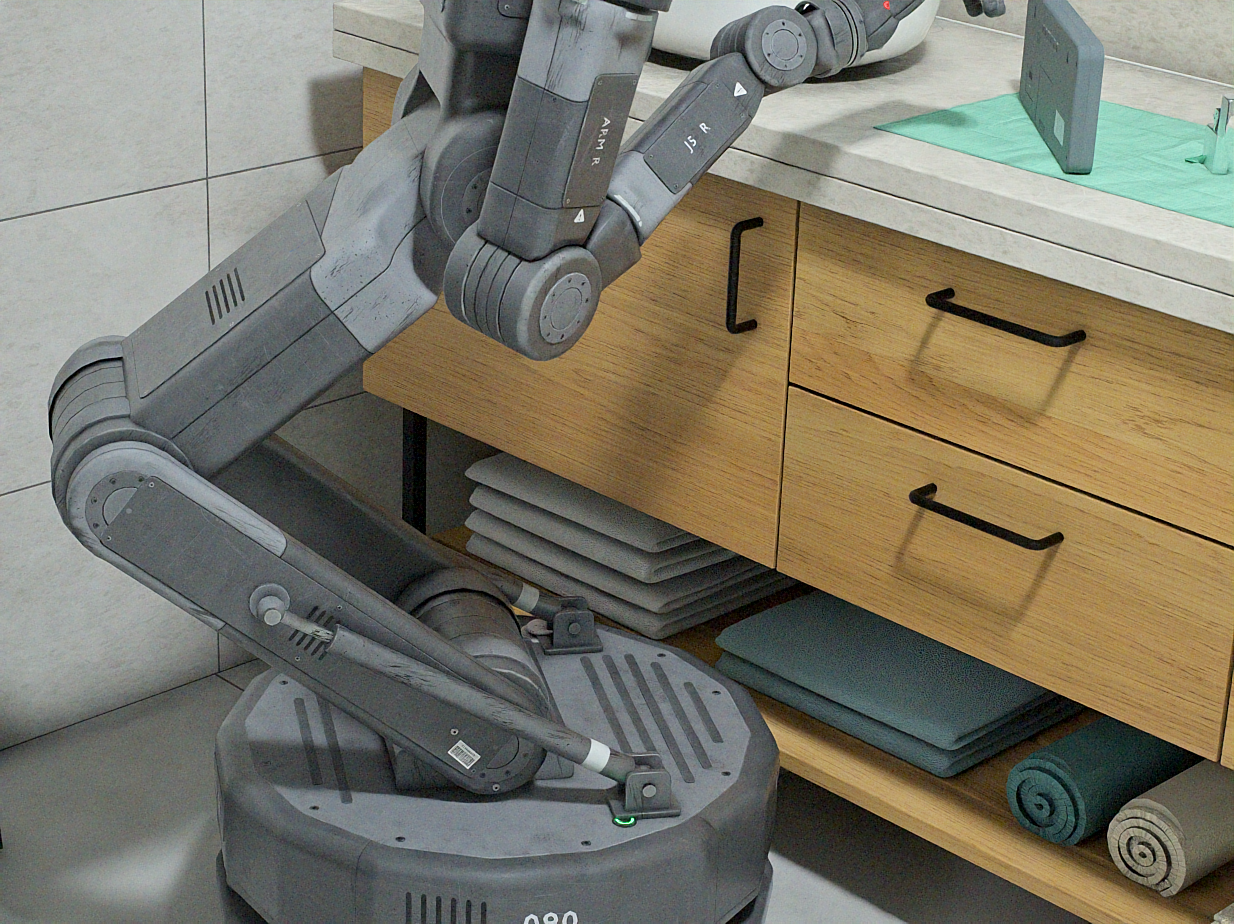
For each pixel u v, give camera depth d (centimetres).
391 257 213.2
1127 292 209.5
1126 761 247.1
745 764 237.5
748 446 248.8
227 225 286.6
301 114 289.2
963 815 249.4
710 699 249.0
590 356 262.2
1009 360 223.1
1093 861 243.8
